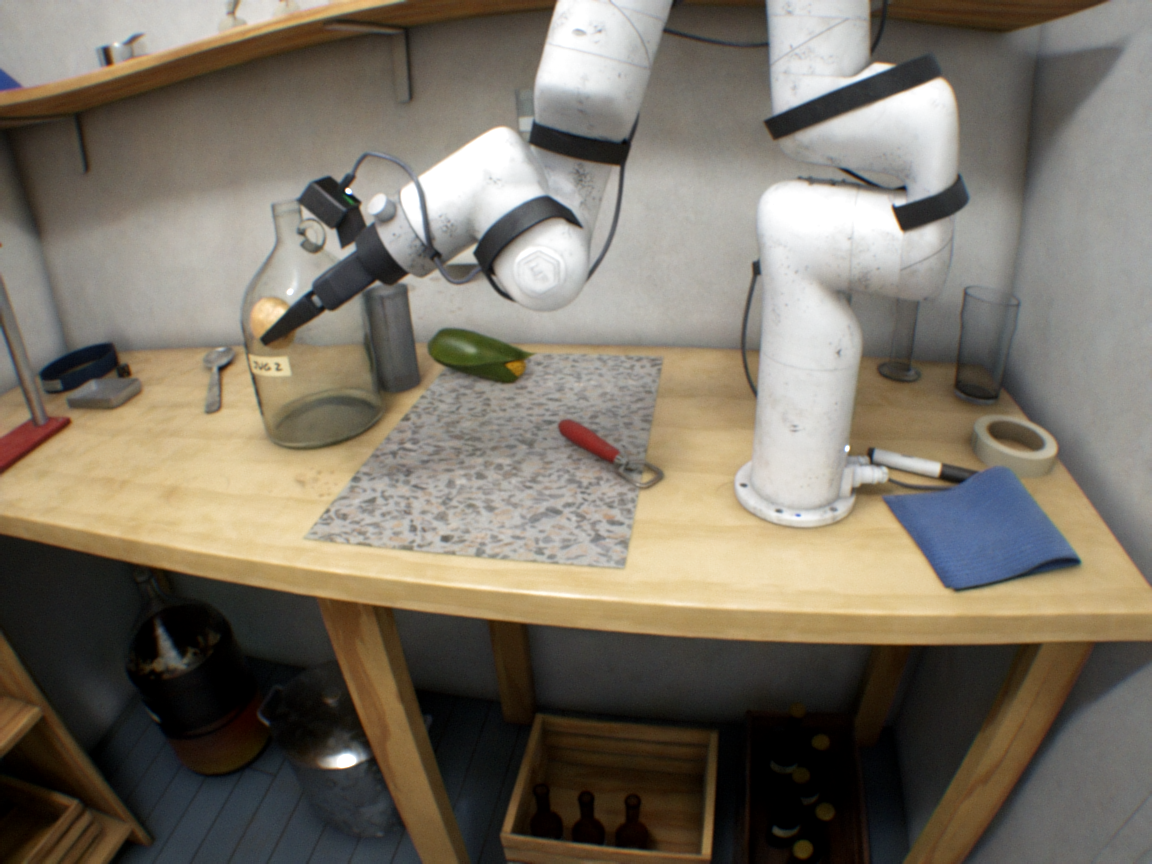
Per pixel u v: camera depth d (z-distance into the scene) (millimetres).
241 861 1147
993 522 601
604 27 432
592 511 681
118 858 1119
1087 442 687
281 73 949
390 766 860
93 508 722
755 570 590
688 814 1257
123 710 1483
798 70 461
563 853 1071
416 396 948
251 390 1010
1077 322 708
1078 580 527
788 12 438
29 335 1189
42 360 1234
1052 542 548
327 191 533
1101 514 646
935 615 520
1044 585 529
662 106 897
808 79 459
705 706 1452
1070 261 715
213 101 985
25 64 991
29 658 1198
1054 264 761
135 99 998
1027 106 773
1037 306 824
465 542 645
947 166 444
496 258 529
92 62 971
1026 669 603
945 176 448
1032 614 503
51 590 1275
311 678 1268
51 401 1059
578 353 1057
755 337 1040
